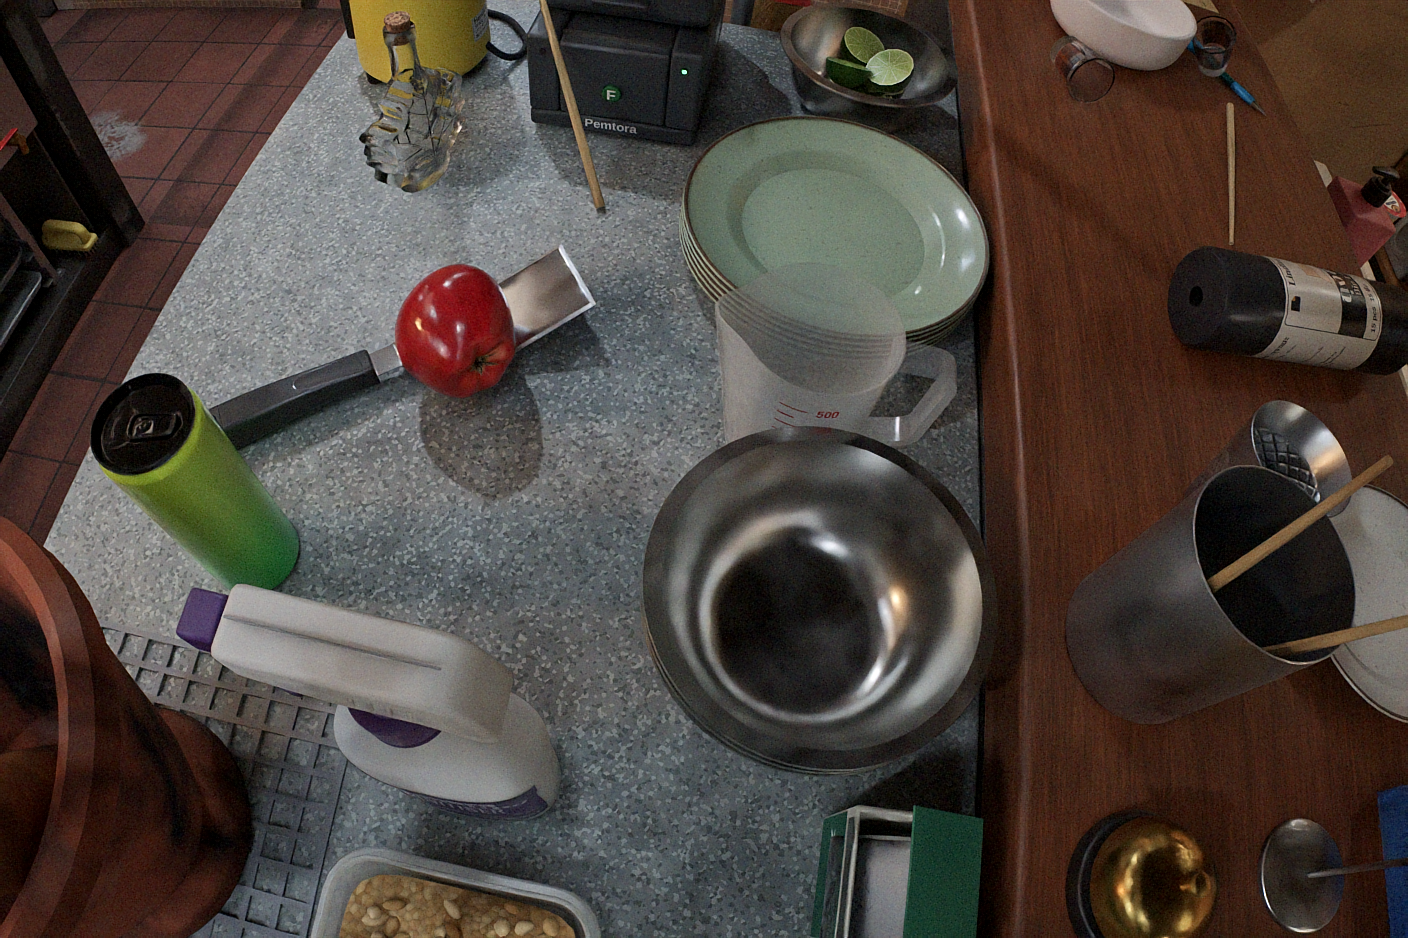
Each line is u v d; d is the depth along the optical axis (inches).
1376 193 31.90
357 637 8.67
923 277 22.72
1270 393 21.33
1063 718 16.42
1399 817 14.94
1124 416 20.24
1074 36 28.08
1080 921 14.20
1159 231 23.90
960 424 22.18
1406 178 76.76
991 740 17.64
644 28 23.50
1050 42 28.49
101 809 8.59
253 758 16.36
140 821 10.34
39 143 53.48
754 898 16.30
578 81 24.03
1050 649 17.11
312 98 26.08
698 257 21.76
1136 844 13.95
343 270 22.63
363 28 24.20
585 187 24.90
